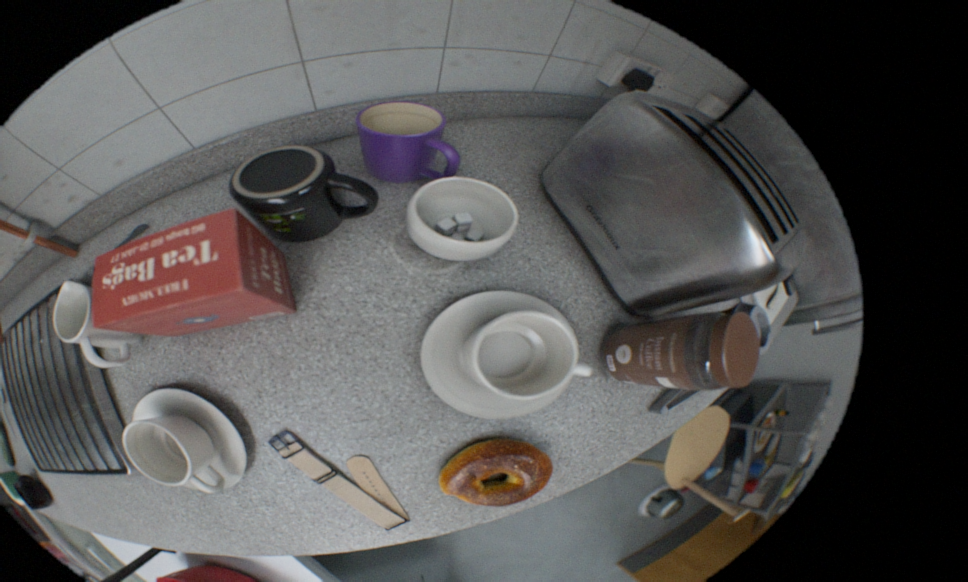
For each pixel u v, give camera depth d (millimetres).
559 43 160
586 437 257
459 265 289
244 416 259
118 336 226
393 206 301
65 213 228
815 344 430
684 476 630
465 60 209
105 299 165
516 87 271
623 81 203
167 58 97
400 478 250
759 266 110
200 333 273
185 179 291
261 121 253
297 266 287
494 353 263
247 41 118
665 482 1024
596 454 253
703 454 645
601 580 842
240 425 257
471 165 314
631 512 992
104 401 240
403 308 280
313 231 271
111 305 164
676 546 705
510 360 262
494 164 315
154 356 268
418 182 307
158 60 94
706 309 285
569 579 878
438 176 273
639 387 267
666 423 258
